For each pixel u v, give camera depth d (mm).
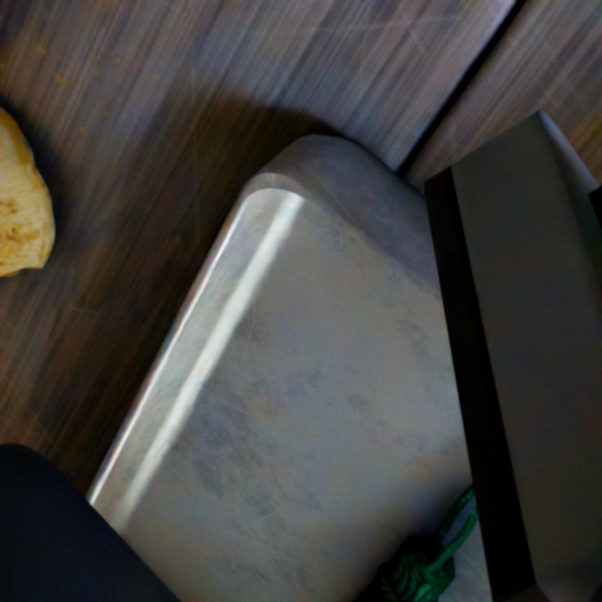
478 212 77
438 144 344
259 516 438
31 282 442
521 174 78
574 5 310
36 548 89
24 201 409
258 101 364
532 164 78
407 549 397
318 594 443
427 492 398
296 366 399
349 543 424
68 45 387
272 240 379
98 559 95
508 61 324
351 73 346
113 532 98
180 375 416
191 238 399
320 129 359
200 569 466
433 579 394
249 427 421
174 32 367
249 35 356
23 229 414
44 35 389
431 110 341
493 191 78
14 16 391
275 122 365
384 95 345
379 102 346
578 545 54
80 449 471
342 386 394
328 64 348
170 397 424
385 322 375
